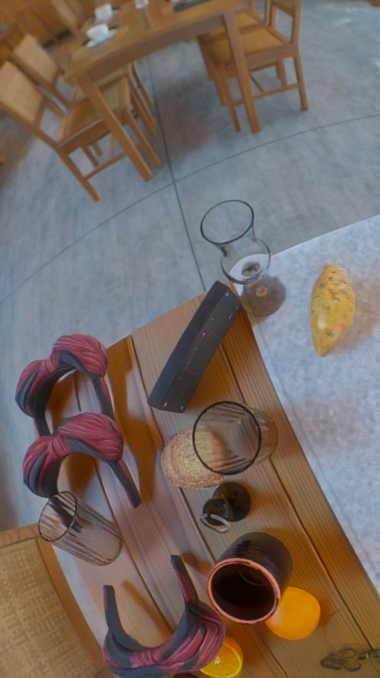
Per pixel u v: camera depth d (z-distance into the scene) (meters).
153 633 0.297
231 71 0.993
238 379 0.360
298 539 0.327
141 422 0.350
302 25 1.716
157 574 0.315
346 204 1.263
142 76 1.599
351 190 1.279
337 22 1.730
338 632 0.305
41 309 1.186
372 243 0.389
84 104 0.932
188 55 1.639
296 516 0.333
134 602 0.305
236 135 1.368
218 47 0.978
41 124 1.569
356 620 0.309
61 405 0.352
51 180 1.376
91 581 0.307
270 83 1.480
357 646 0.301
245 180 1.296
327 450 0.342
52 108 0.844
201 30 0.702
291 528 0.330
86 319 1.170
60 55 2.003
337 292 0.323
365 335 0.366
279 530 0.329
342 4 1.866
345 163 1.314
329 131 1.365
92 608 0.928
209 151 1.346
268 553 0.269
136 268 1.212
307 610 0.290
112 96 0.924
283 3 0.820
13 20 1.500
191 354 0.314
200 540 0.325
